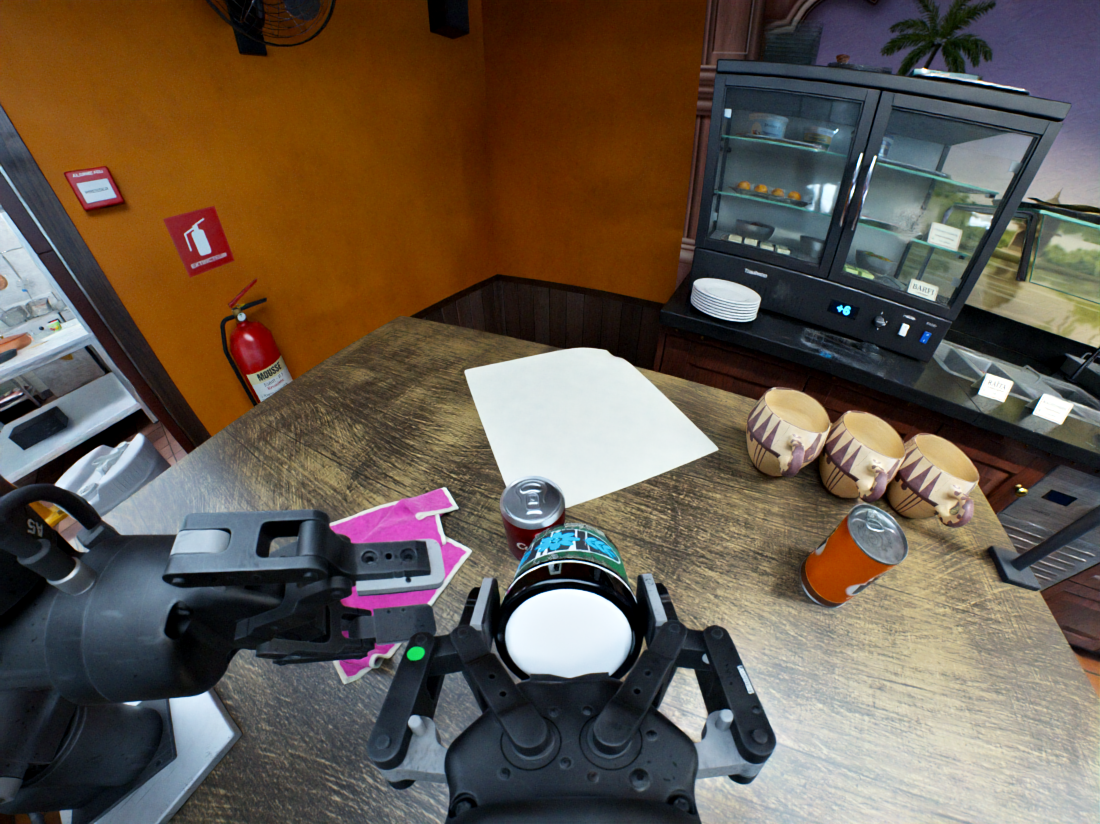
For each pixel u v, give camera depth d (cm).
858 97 48.0
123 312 56.8
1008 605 25.4
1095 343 67.2
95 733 12.7
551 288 194.1
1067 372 71.7
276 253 91.4
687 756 7.6
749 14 77.3
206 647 9.8
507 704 9.4
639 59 103.7
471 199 164.1
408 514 41.2
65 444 132.7
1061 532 23.2
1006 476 57.7
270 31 59.1
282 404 61.4
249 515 9.6
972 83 36.9
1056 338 74.1
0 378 98.8
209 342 80.6
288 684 24.3
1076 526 21.7
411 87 106.1
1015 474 55.7
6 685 5.2
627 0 90.3
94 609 6.8
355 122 94.9
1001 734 16.6
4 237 159.6
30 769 9.3
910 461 35.1
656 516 42.5
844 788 17.1
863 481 35.5
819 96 52.1
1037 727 16.0
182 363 74.5
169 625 8.4
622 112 120.9
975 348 83.5
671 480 47.1
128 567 8.2
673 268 154.4
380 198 119.1
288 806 16.5
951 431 61.8
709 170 74.9
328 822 16.2
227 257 77.5
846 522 28.1
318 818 16.3
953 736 17.7
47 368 191.5
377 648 28.3
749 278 86.5
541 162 151.9
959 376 65.8
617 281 172.9
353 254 118.9
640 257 159.4
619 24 97.4
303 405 61.1
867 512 28.3
